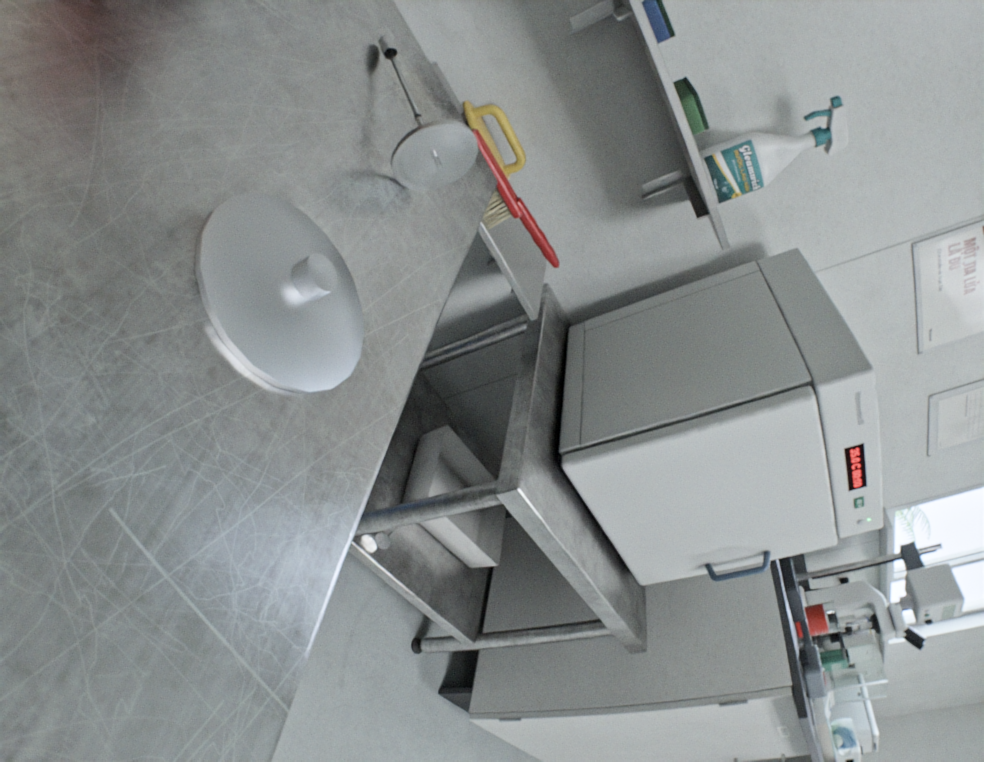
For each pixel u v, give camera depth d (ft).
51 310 0.347
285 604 0.467
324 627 3.576
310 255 0.555
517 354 4.434
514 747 5.102
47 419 0.327
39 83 0.370
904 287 3.534
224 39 0.592
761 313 2.970
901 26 2.507
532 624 4.479
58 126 0.379
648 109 3.065
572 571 2.912
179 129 0.500
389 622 4.172
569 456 2.927
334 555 0.542
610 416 2.989
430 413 4.456
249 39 0.636
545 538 2.729
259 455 0.495
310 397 0.581
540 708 3.856
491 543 4.370
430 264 0.927
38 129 0.363
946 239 3.228
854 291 3.627
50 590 0.297
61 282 0.359
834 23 2.568
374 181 0.835
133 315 0.411
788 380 2.512
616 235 3.644
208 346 0.475
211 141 0.538
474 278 4.017
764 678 3.226
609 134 3.201
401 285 0.821
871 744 6.489
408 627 4.350
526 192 3.527
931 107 2.743
